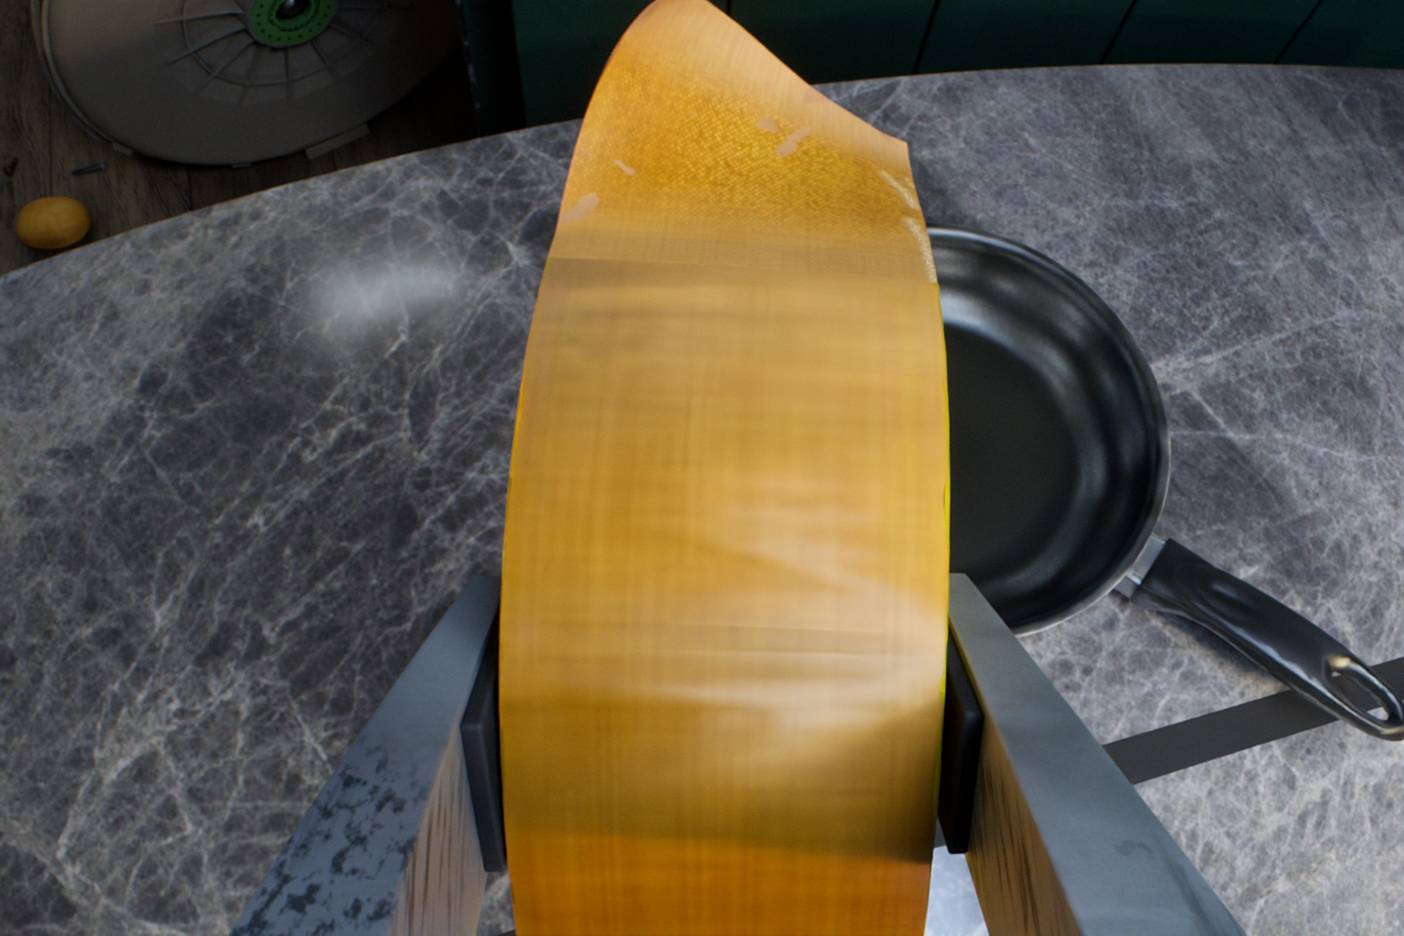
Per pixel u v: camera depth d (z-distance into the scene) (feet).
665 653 0.337
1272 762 1.840
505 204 1.529
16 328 1.277
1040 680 0.371
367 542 1.443
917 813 0.374
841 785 0.364
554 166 1.555
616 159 0.369
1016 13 2.192
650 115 0.374
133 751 1.320
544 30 1.915
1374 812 1.893
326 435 1.430
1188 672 1.808
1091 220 1.829
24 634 1.273
